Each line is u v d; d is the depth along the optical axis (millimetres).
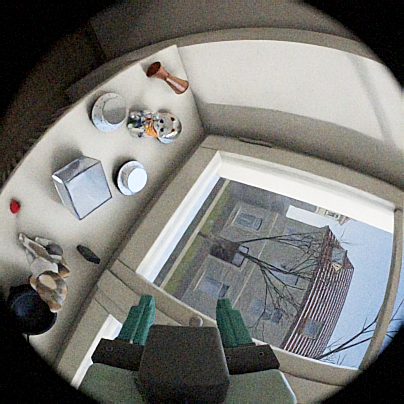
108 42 807
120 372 60
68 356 304
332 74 297
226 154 570
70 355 306
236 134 614
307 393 188
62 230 333
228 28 562
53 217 308
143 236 463
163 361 55
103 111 300
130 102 383
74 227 359
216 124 619
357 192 405
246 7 444
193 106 571
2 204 199
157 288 386
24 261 255
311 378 213
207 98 543
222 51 385
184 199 500
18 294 199
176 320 337
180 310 348
